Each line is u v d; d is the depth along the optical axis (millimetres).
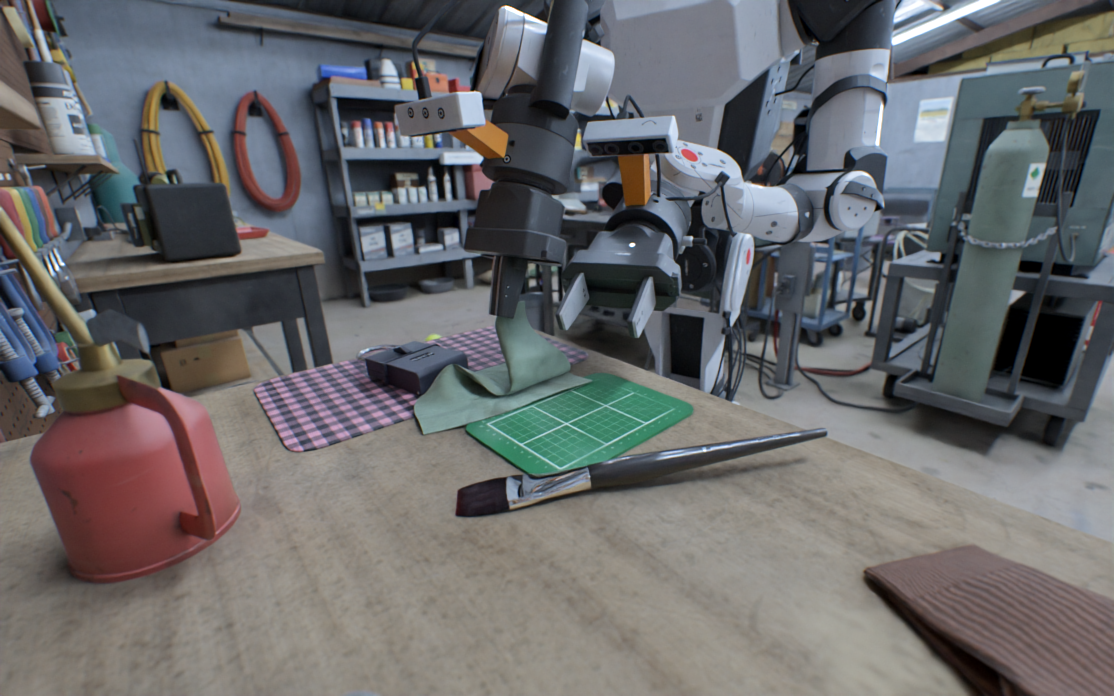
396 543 306
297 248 1590
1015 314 2174
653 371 2949
